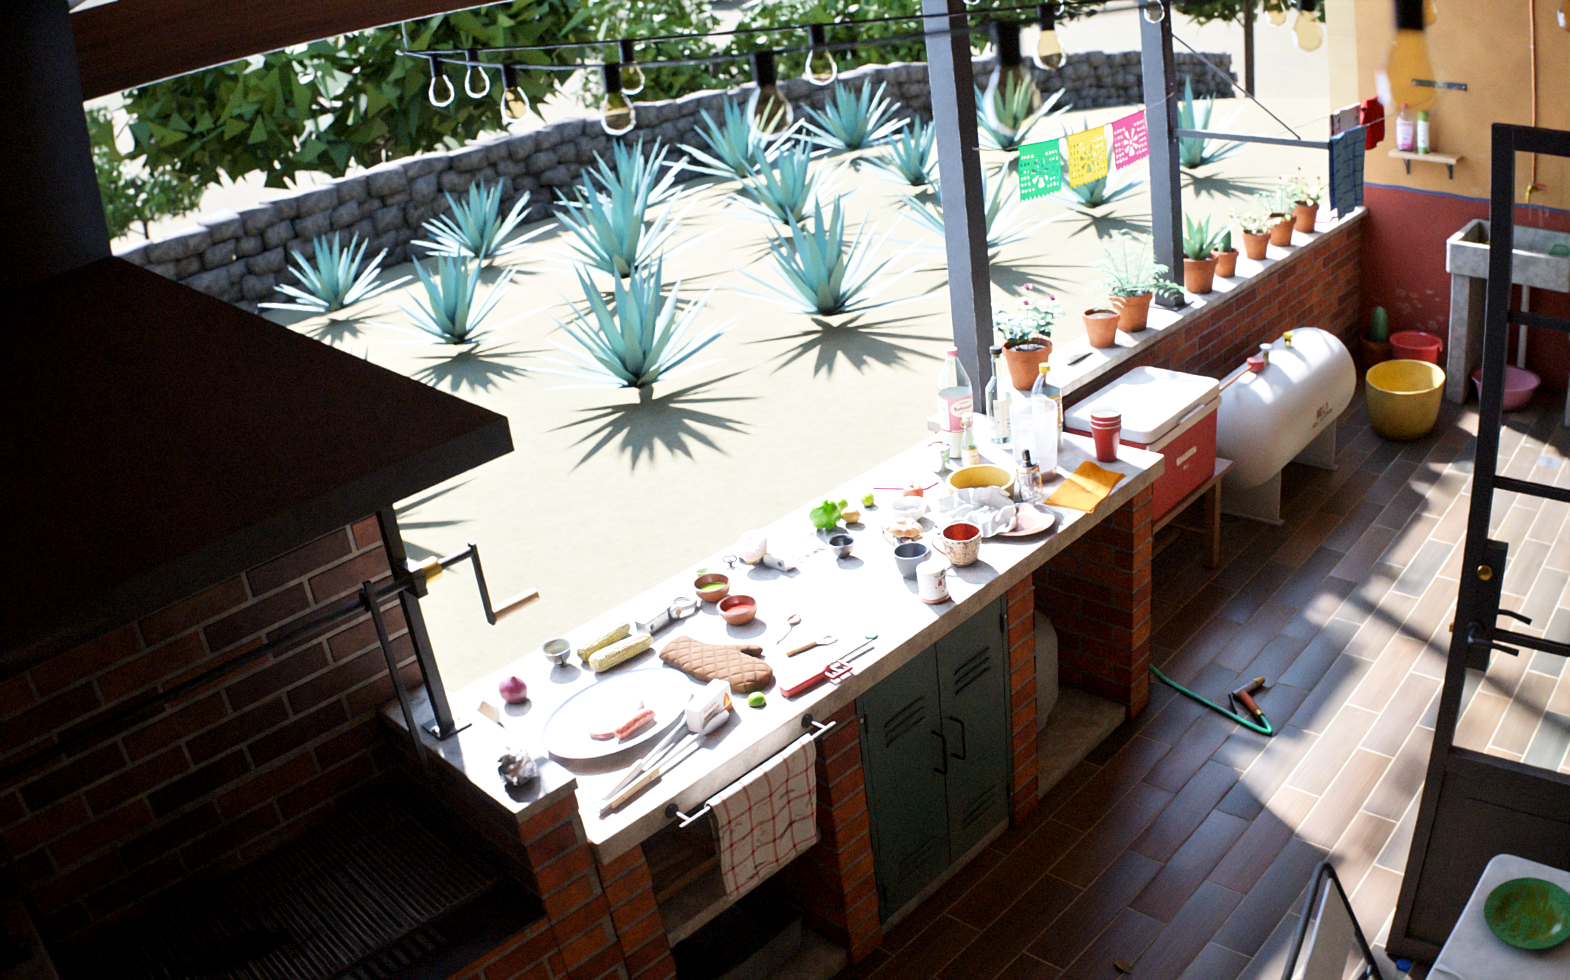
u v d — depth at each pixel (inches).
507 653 187.55
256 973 78.53
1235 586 181.04
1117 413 142.97
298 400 71.06
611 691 109.07
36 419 62.24
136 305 69.45
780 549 129.15
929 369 285.58
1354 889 118.36
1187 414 168.25
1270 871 123.84
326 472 69.25
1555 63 210.35
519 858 87.74
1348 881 119.71
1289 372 195.47
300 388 71.58
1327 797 133.34
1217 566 187.34
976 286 158.44
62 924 78.74
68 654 77.92
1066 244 378.06
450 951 84.58
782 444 253.78
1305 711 149.61
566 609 198.99
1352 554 184.43
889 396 272.33
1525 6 210.44
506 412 291.17
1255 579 182.03
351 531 94.77
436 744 93.19
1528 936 72.90
